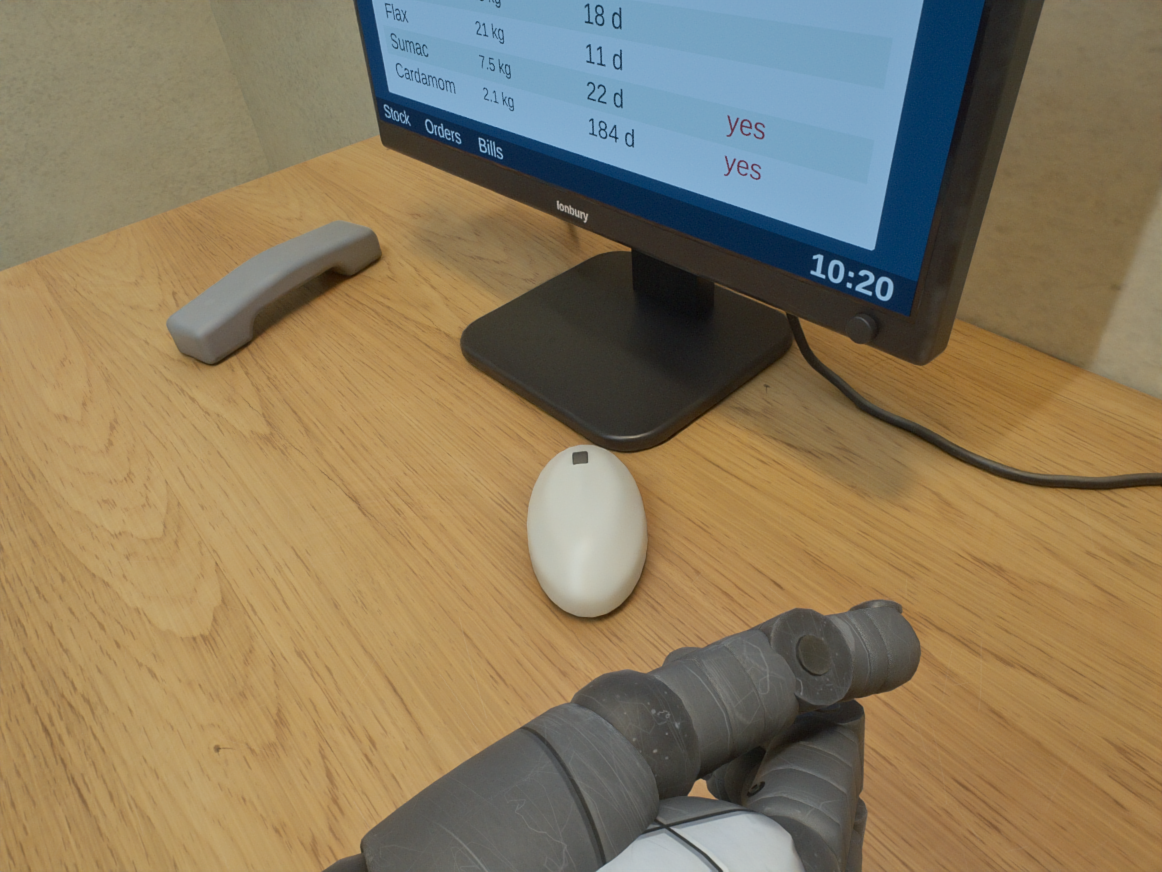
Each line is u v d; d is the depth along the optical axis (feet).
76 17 4.265
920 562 1.256
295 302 2.094
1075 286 1.510
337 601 1.324
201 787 1.103
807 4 0.982
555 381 1.648
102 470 1.652
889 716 1.073
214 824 1.061
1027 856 0.928
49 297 2.269
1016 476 1.350
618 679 0.404
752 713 0.415
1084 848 0.928
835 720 0.491
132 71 4.535
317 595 1.338
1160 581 1.184
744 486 1.421
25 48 4.194
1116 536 1.253
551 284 1.944
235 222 2.521
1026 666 1.106
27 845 1.067
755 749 0.594
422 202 2.482
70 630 1.339
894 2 0.904
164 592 1.380
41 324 2.154
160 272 2.312
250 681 1.224
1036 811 0.963
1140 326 1.453
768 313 1.750
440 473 1.533
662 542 1.344
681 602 1.248
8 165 4.382
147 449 1.689
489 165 1.653
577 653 1.199
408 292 2.070
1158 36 1.228
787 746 0.459
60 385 1.915
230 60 4.811
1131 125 1.313
